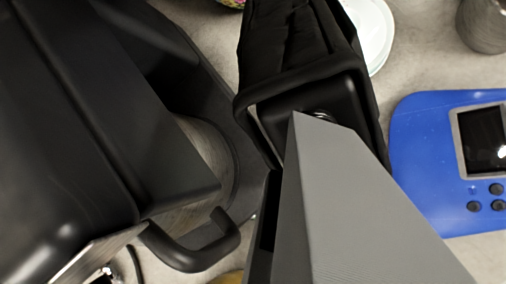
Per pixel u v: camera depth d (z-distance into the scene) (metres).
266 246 0.079
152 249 0.238
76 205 0.093
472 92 0.329
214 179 0.184
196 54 0.407
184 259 0.237
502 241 0.342
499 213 0.313
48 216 0.087
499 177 0.313
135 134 0.148
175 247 0.239
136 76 0.198
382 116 0.384
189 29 0.467
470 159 0.325
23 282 0.089
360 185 0.057
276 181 0.102
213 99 0.404
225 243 0.288
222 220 0.337
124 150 0.132
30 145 0.096
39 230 0.086
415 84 0.375
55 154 0.100
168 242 0.239
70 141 0.110
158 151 0.154
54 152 0.100
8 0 0.149
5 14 0.132
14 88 0.106
